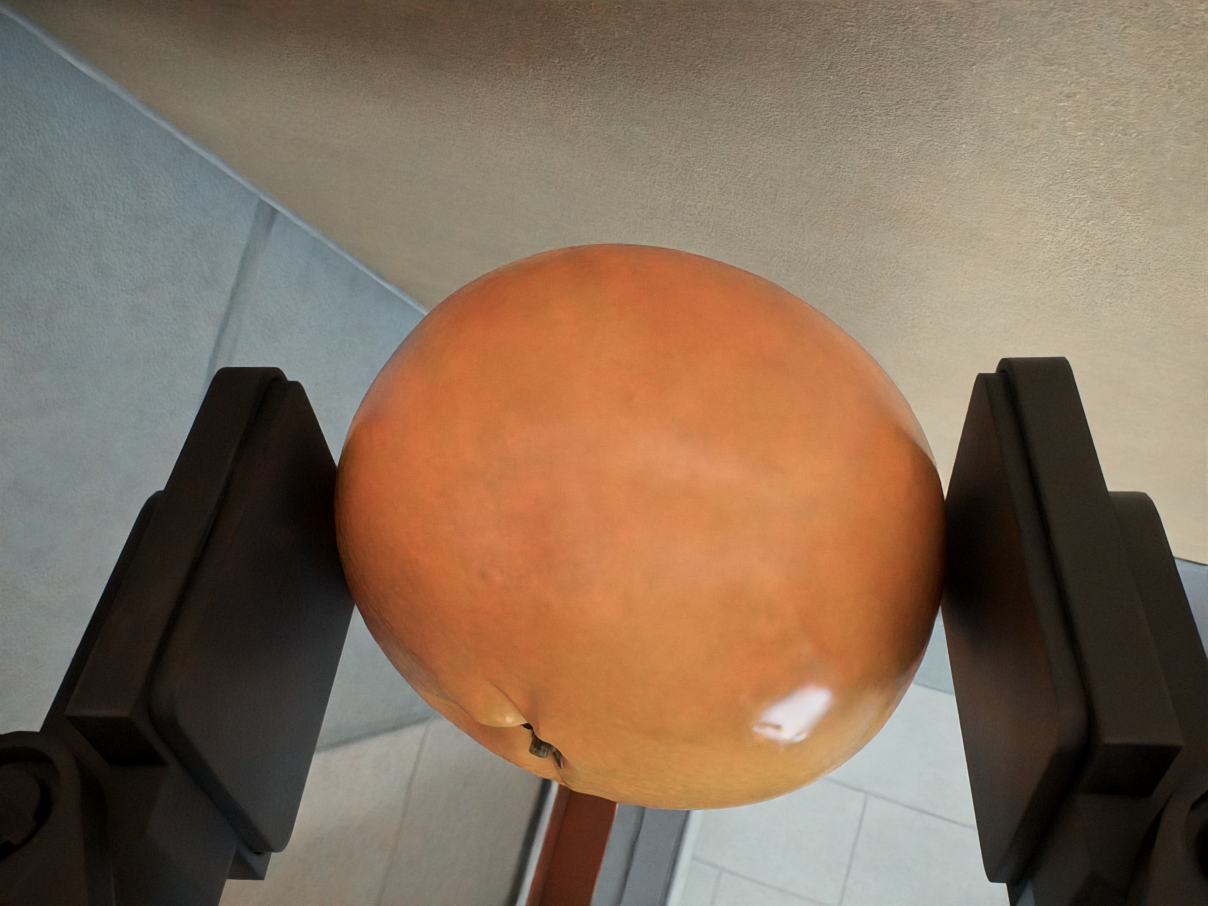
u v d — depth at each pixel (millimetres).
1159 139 110
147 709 85
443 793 526
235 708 95
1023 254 151
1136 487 298
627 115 141
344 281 314
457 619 96
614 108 140
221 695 92
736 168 148
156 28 159
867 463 94
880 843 2077
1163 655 87
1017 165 125
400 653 108
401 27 134
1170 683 85
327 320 311
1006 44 101
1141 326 167
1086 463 90
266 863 107
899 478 97
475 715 103
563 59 130
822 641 93
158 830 87
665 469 88
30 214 203
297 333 297
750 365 92
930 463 104
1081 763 79
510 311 98
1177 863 71
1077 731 77
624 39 120
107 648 86
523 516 90
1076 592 82
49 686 241
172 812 89
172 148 234
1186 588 439
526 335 95
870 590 94
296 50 151
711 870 2138
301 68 158
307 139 191
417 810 496
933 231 151
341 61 151
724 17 110
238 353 274
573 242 207
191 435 101
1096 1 91
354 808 424
